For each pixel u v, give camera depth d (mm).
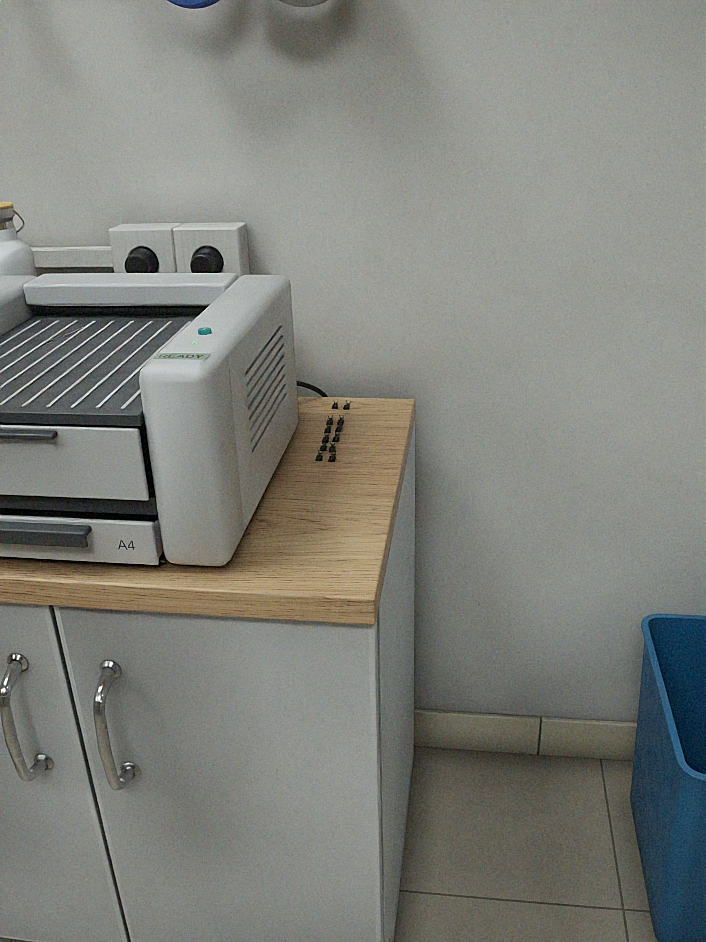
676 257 1037
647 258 1042
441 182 1036
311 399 1137
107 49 1018
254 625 763
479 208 1043
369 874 885
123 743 849
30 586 762
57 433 713
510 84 978
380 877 888
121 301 949
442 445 1186
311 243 1089
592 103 975
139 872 933
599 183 1012
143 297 944
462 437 1177
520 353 1115
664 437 1139
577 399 1132
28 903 986
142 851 917
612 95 969
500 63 970
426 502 1228
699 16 922
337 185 1054
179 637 780
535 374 1125
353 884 895
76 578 758
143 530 744
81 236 1124
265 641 769
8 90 1054
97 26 1008
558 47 955
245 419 789
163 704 818
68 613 785
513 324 1100
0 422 746
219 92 1024
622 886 1164
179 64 1015
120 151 1069
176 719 825
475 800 1312
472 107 994
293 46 991
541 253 1057
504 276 1075
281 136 1037
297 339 1147
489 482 1201
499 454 1181
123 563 779
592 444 1157
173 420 696
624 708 1340
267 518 848
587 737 1364
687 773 929
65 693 830
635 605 1257
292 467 951
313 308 1126
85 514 831
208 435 699
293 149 1042
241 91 1020
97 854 929
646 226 1026
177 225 1087
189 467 713
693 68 945
